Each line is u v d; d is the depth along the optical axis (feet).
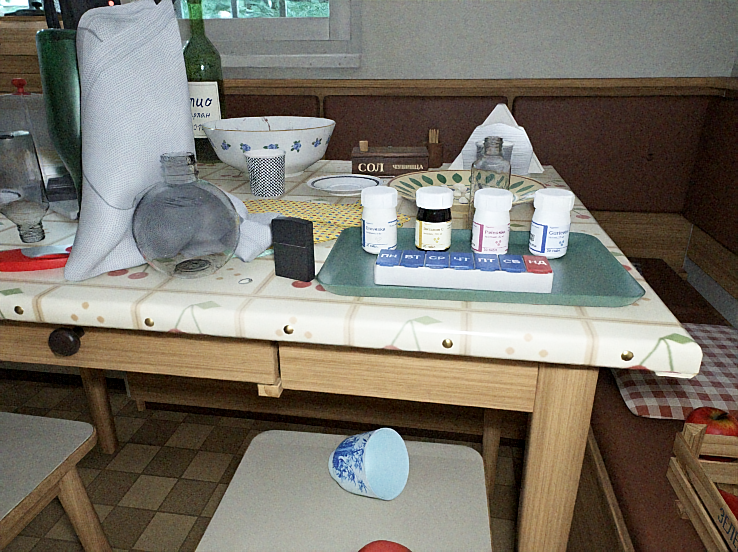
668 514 2.014
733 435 2.175
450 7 4.434
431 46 4.566
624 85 4.186
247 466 2.251
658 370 1.262
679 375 1.256
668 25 4.235
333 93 4.716
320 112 4.796
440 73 4.633
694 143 4.282
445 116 4.513
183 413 4.989
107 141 1.514
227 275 1.630
